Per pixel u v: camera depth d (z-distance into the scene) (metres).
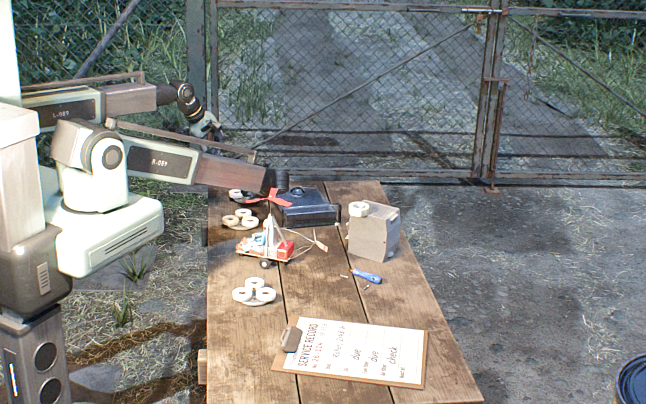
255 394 1.673
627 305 3.623
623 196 4.770
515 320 3.486
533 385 3.064
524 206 4.594
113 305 3.497
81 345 3.209
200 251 3.980
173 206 4.451
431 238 4.188
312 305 2.002
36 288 1.639
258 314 1.956
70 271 1.667
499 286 3.752
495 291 3.709
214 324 1.909
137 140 1.819
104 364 3.103
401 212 4.470
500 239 4.200
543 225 4.370
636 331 3.426
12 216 1.578
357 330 1.896
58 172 1.821
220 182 2.068
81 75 4.521
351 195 2.627
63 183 1.775
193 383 3.016
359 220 2.204
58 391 1.796
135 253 3.913
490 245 4.134
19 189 1.579
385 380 1.723
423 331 1.900
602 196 4.761
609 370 3.162
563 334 3.393
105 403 2.875
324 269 2.171
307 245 2.296
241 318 1.937
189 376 3.054
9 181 1.552
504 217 4.450
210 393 1.671
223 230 2.366
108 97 2.099
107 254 1.710
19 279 1.609
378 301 2.028
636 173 4.817
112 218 1.749
